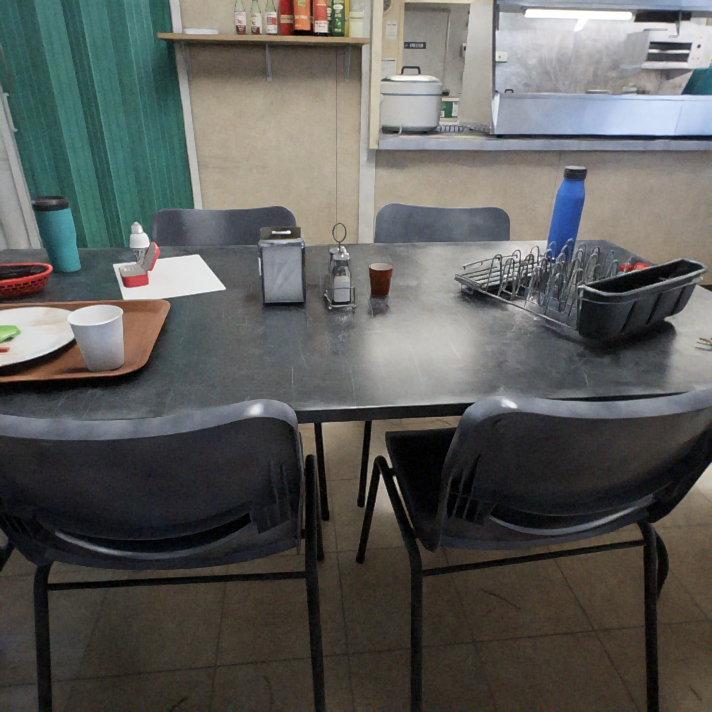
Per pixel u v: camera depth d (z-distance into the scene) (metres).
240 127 2.591
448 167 2.784
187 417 0.620
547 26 6.111
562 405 0.652
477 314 1.113
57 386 0.831
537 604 1.341
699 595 1.371
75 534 0.932
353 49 2.489
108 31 2.394
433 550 0.887
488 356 0.942
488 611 1.321
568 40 6.201
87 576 1.398
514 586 1.388
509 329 1.047
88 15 2.340
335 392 0.826
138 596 1.346
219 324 1.050
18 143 2.526
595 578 1.414
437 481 1.075
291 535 0.886
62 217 1.257
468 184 2.836
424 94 2.814
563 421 0.684
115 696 1.127
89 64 2.420
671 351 0.969
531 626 1.286
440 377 0.872
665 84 6.541
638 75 6.457
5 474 0.704
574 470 0.760
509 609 1.327
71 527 0.742
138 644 1.232
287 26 2.331
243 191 2.731
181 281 1.269
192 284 1.252
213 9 2.359
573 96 2.689
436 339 1.001
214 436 0.659
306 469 1.126
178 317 1.078
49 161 2.610
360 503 1.612
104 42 2.404
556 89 6.434
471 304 1.163
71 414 0.762
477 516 0.817
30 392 0.814
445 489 0.768
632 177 2.913
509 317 1.101
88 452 0.650
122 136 2.591
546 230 3.006
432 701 1.127
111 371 0.831
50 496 0.721
